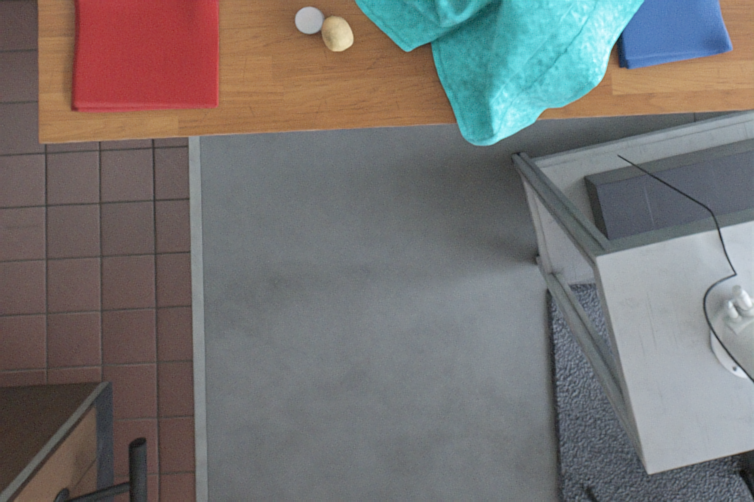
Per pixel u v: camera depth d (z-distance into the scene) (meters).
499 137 0.768
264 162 1.651
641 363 0.879
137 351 1.612
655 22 0.778
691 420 0.875
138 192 1.642
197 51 0.774
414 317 1.628
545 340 1.628
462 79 0.760
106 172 1.644
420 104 0.777
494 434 1.609
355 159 1.655
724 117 1.554
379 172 1.653
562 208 1.130
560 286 1.438
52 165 1.644
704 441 0.873
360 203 1.647
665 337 0.882
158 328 1.617
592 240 0.969
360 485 1.596
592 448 1.598
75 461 1.407
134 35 0.774
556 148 1.664
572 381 1.610
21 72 1.660
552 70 0.695
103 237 1.632
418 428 1.608
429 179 1.654
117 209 1.638
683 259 0.890
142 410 1.602
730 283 0.889
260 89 0.776
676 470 1.597
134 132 0.770
